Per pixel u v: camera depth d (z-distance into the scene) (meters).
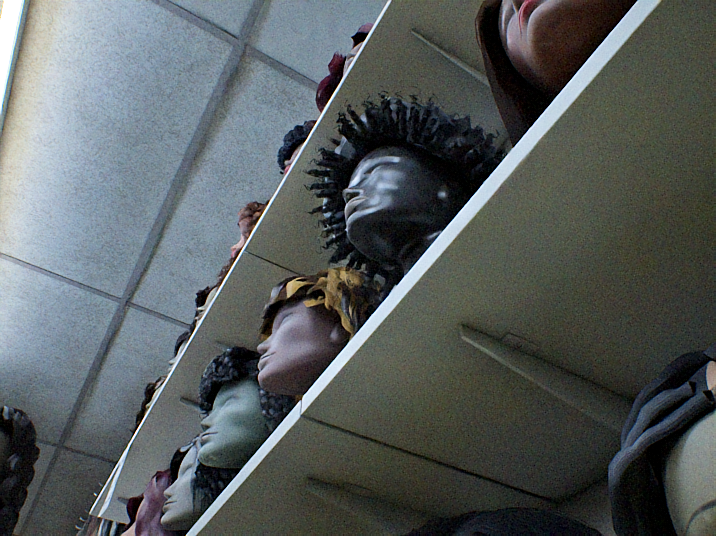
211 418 0.984
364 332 0.421
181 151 1.907
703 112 0.302
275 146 1.894
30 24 1.640
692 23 0.273
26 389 2.697
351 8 1.616
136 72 1.725
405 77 0.907
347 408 0.465
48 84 1.746
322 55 1.703
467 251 0.362
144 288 2.299
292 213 1.072
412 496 0.553
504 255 0.364
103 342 2.494
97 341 2.496
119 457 3.068
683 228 0.351
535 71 0.564
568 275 0.375
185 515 1.080
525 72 0.589
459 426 0.481
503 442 0.496
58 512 3.437
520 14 0.531
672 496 0.247
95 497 3.322
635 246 0.359
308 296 0.888
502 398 0.457
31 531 3.610
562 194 0.335
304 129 1.442
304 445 0.497
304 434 0.486
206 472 1.053
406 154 0.715
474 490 0.546
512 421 0.477
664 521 0.273
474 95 0.926
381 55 0.884
